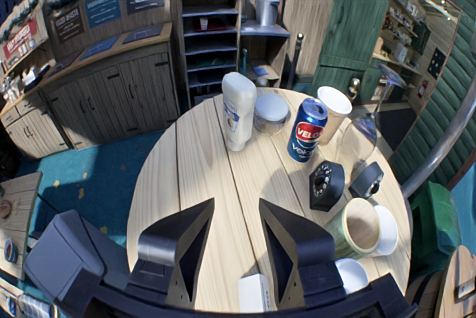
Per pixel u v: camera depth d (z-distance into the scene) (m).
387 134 2.147
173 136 0.414
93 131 1.563
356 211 0.230
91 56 1.112
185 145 0.398
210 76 1.818
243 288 0.216
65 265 0.380
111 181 1.447
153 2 1.351
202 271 0.244
